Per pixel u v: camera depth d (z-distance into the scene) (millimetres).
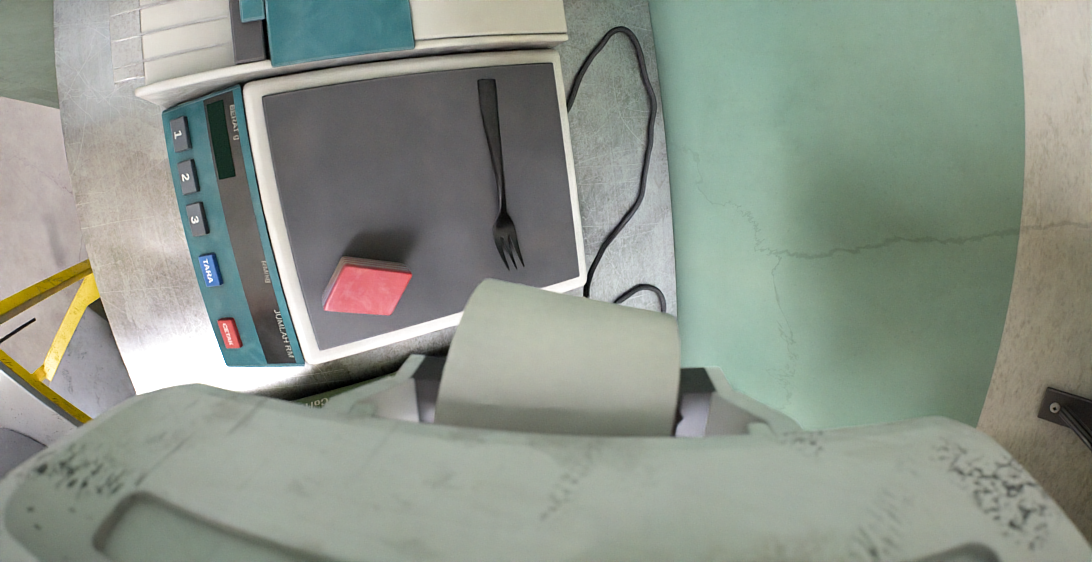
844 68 328
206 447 70
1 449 303
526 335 118
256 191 295
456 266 361
